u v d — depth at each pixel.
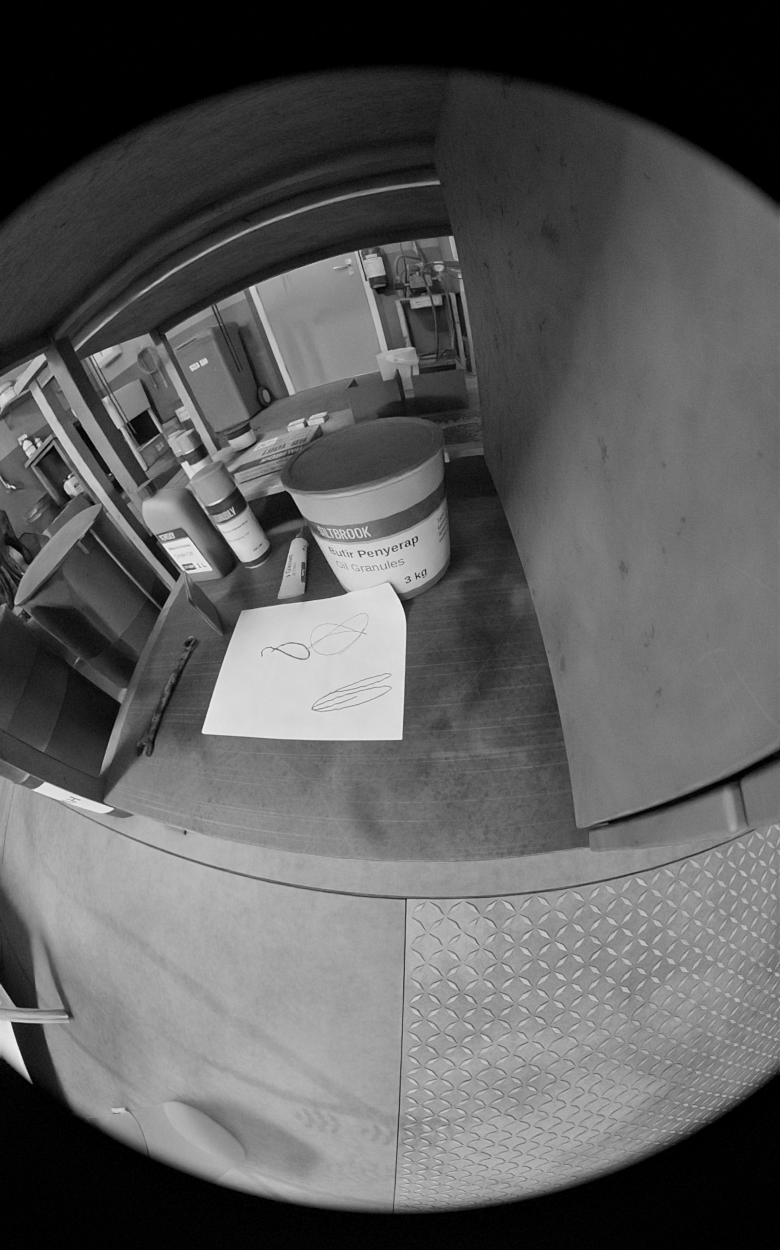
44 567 0.409
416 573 0.435
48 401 0.404
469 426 0.756
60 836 0.533
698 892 0.294
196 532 0.517
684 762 0.080
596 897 0.352
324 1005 0.315
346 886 0.438
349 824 0.314
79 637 0.520
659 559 0.091
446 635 0.424
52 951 0.311
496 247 0.126
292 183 0.131
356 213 0.340
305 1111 0.154
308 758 0.365
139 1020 0.249
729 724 0.060
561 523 0.190
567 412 0.138
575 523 0.166
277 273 0.621
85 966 0.311
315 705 0.402
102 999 0.261
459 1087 0.190
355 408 0.858
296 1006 0.314
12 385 0.934
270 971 0.356
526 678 0.368
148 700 0.467
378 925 0.394
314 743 0.374
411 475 0.324
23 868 0.464
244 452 1.029
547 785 0.297
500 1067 0.206
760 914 0.213
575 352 0.105
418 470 0.321
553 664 0.251
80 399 0.322
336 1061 0.242
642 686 0.112
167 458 2.397
